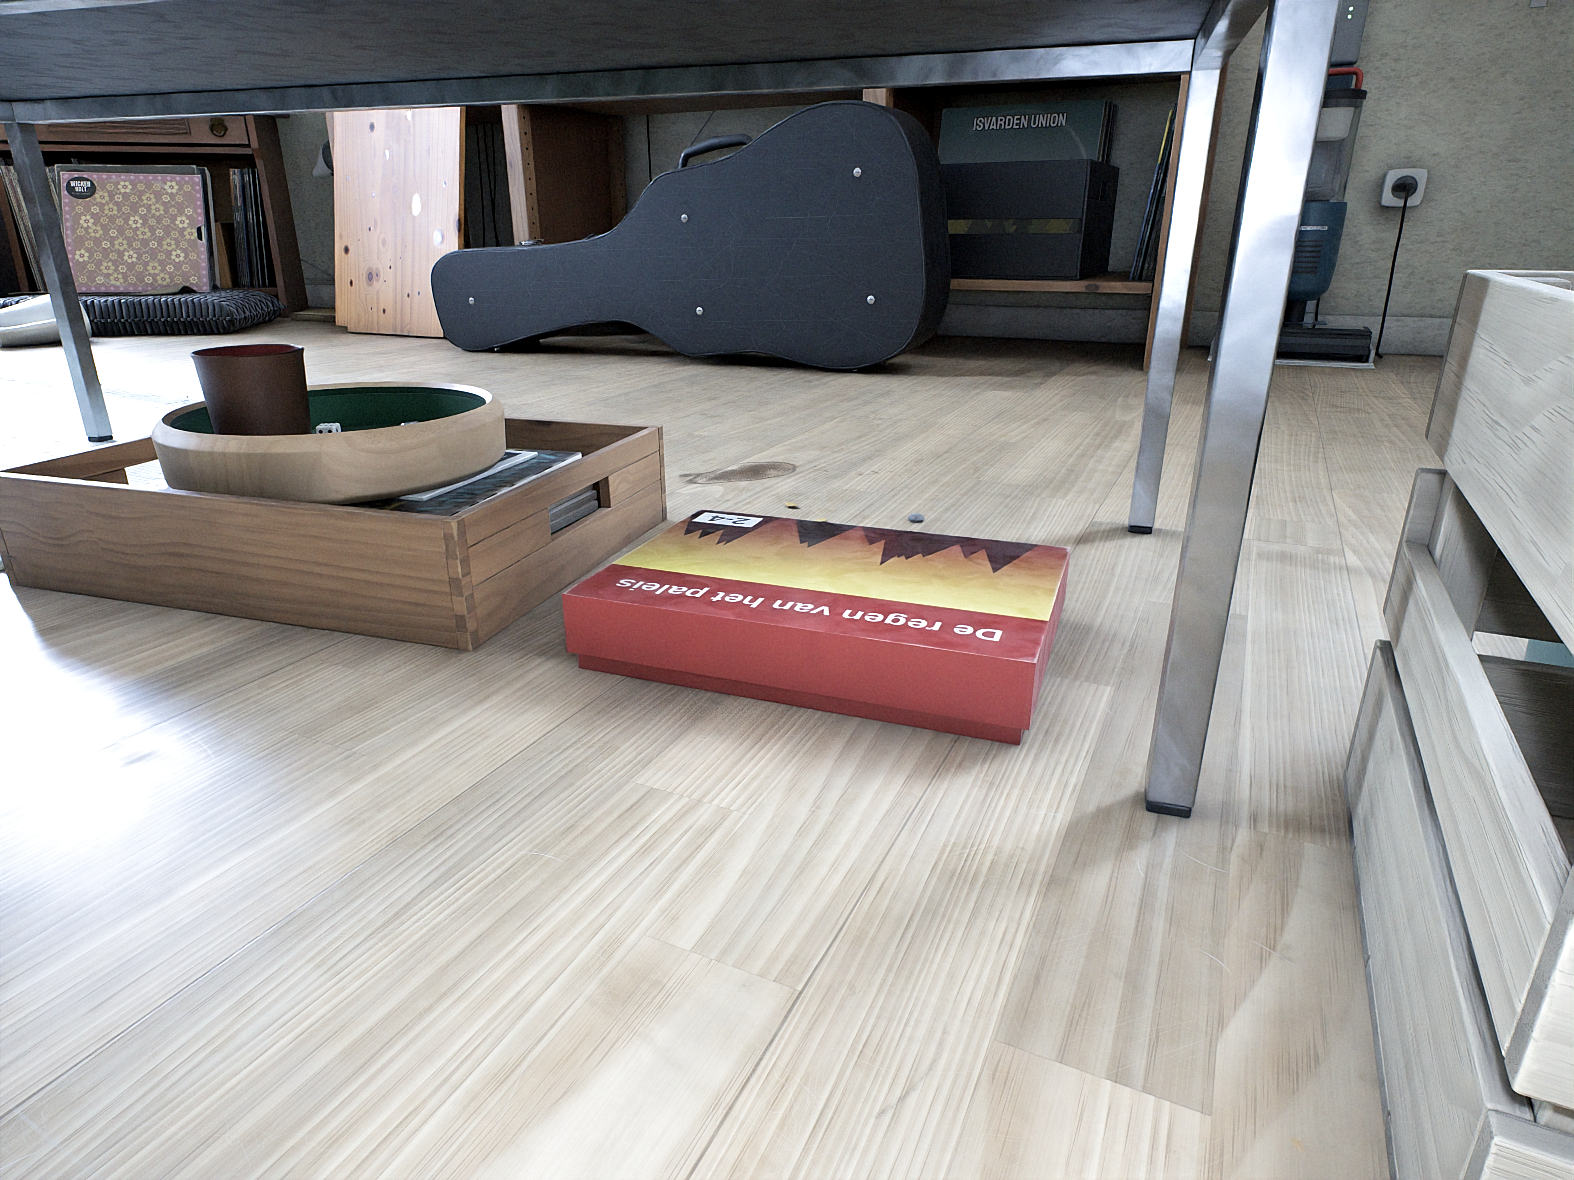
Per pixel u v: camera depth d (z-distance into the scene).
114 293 2.443
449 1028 0.318
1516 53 1.665
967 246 1.786
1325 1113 0.286
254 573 0.633
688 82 0.804
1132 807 0.435
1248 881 0.386
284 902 0.378
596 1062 0.305
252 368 0.677
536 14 0.601
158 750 0.488
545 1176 0.269
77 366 1.130
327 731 0.505
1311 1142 0.277
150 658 0.592
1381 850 0.345
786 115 2.254
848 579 0.575
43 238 1.080
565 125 2.254
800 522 0.684
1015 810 0.433
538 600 0.668
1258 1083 0.296
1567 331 0.237
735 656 0.526
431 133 2.162
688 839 0.415
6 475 0.679
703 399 1.450
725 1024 0.319
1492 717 0.262
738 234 1.677
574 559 0.710
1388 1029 0.294
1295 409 1.341
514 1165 0.272
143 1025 0.321
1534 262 1.744
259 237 2.740
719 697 0.538
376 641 0.614
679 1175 0.269
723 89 0.798
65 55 0.750
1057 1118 0.285
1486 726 0.257
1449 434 0.350
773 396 1.471
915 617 0.519
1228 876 0.389
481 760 0.477
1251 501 0.906
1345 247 1.860
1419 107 1.745
